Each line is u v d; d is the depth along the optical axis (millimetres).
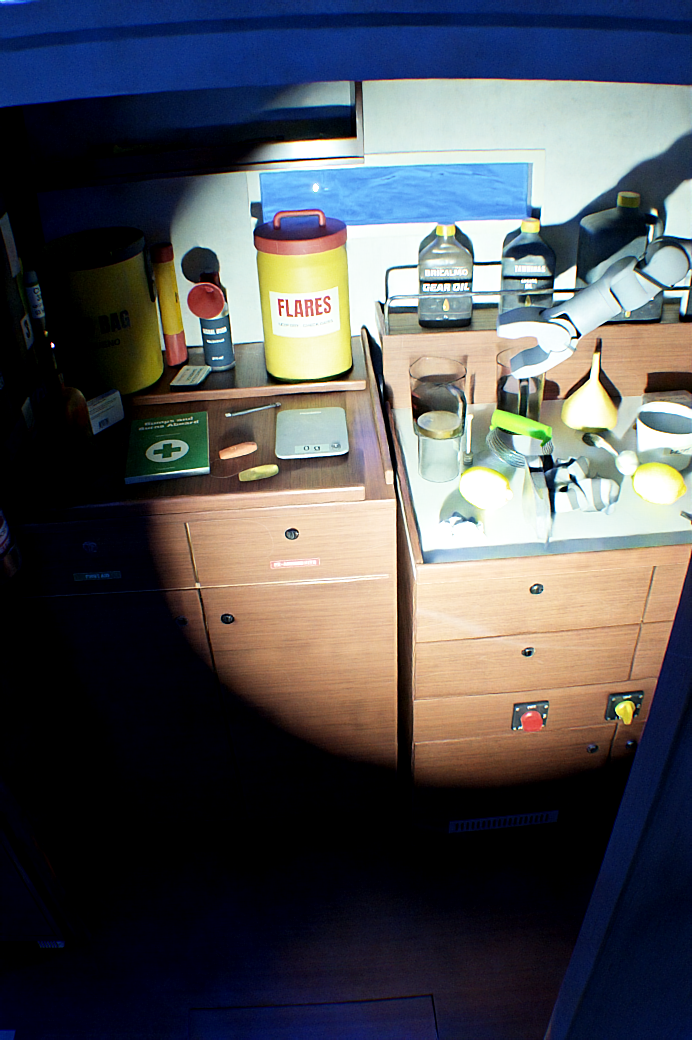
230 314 1841
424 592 1348
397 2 902
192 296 1587
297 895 1744
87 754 1656
